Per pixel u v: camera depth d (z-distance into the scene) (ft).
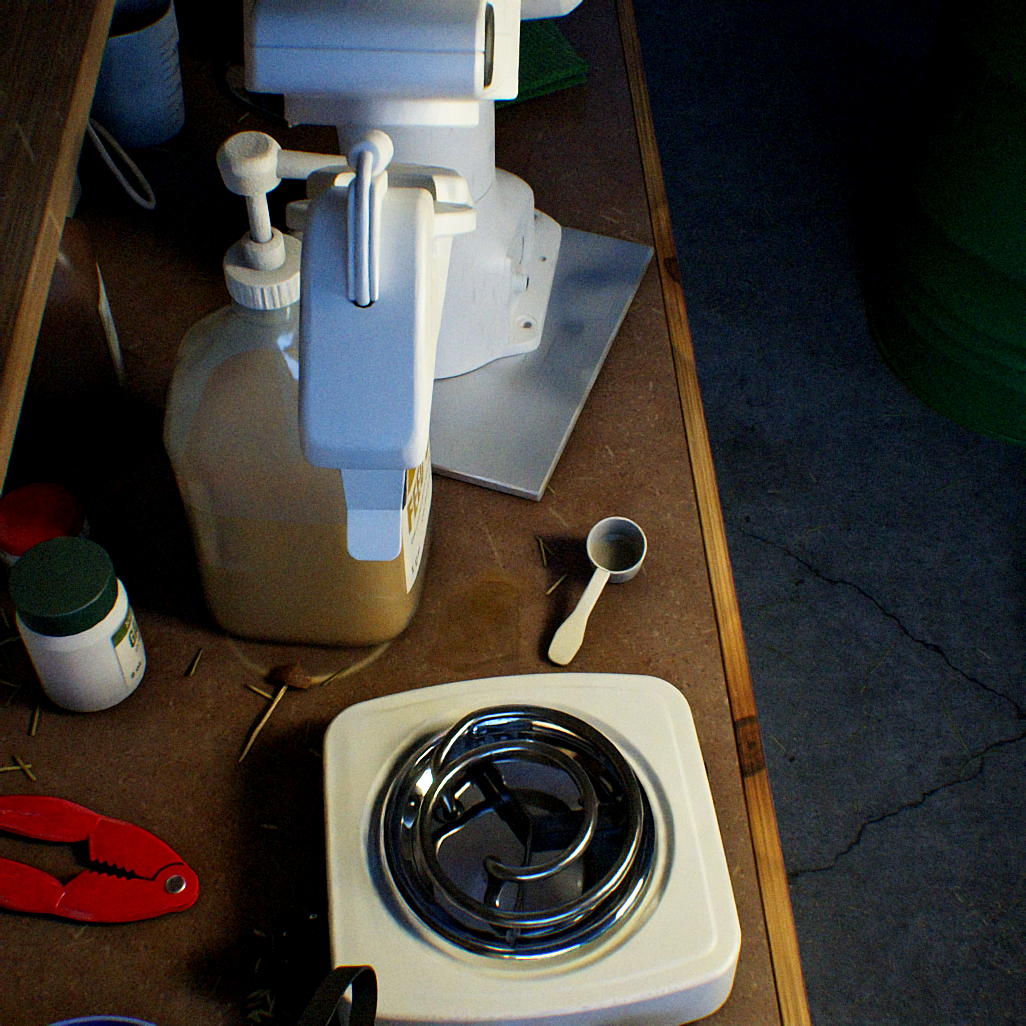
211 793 3.055
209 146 4.459
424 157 3.329
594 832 2.831
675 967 2.632
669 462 3.640
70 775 3.082
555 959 2.639
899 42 10.095
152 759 3.106
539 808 2.864
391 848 2.760
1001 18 6.412
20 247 2.384
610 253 4.090
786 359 8.122
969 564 7.210
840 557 7.238
